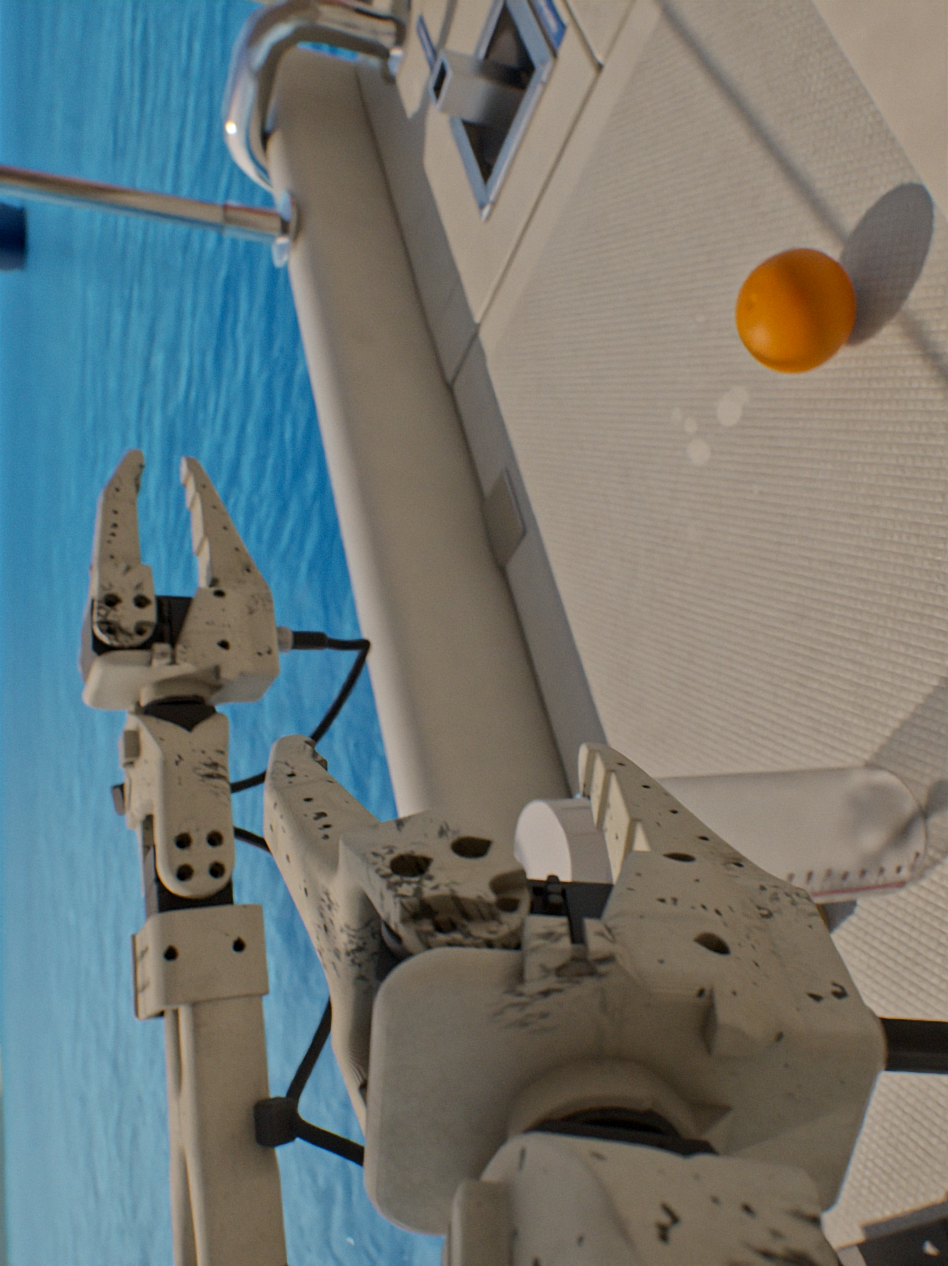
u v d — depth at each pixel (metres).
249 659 0.368
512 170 0.756
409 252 0.950
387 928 0.137
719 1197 0.092
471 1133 0.132
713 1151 0.119
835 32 0.461
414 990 0.123
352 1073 0.160
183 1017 0.310
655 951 0.127
